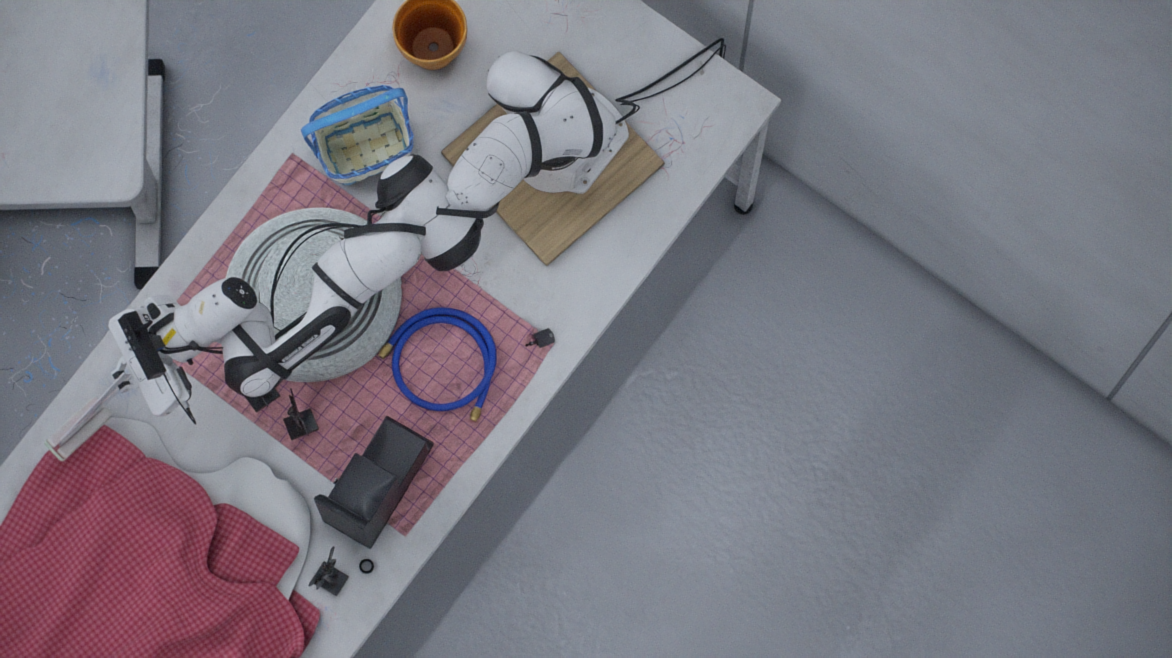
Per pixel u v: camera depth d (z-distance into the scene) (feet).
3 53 19.846
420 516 19.149
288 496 19.085
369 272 17.829
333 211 19.501
